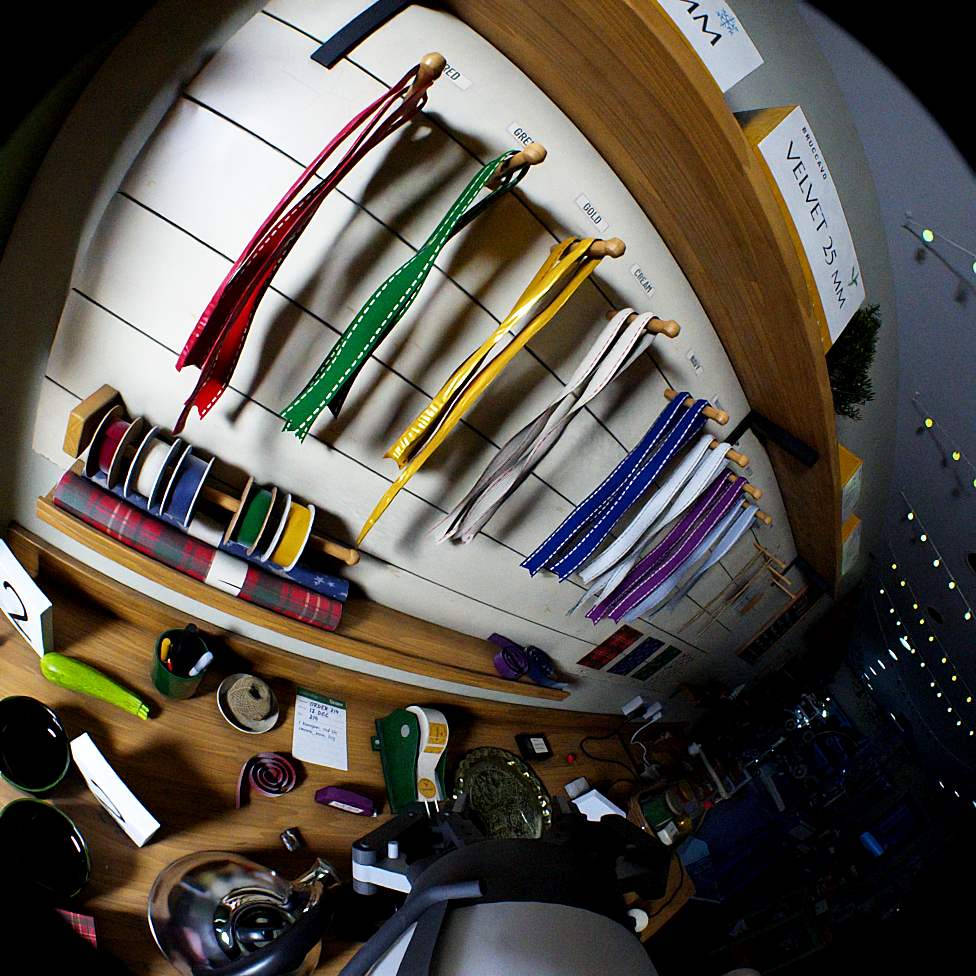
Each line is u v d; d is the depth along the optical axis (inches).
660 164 10.55
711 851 92.92
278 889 10.14
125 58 4.76
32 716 9.29
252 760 18.74
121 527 11.96
